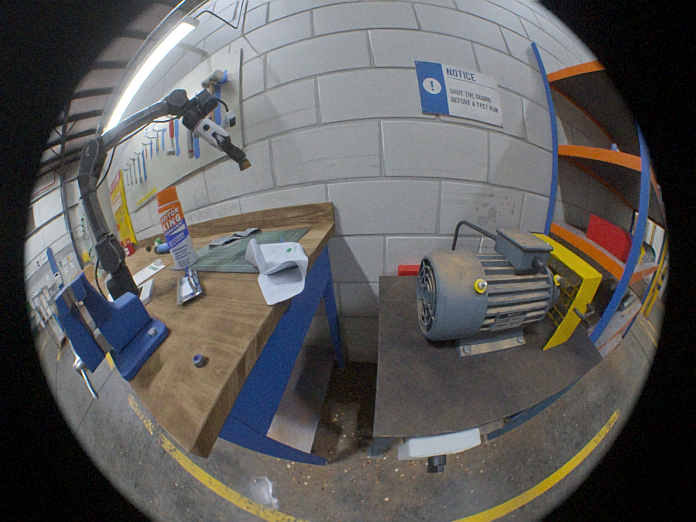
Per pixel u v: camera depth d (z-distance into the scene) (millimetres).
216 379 143
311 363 882
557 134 285
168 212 341
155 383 111
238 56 345
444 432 176
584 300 150
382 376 296
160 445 303
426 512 200
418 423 202
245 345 192
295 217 668
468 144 458
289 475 435
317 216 655
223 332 210
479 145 448
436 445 168
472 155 473
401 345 355
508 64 217
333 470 477
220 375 149
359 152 545
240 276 355
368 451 559
